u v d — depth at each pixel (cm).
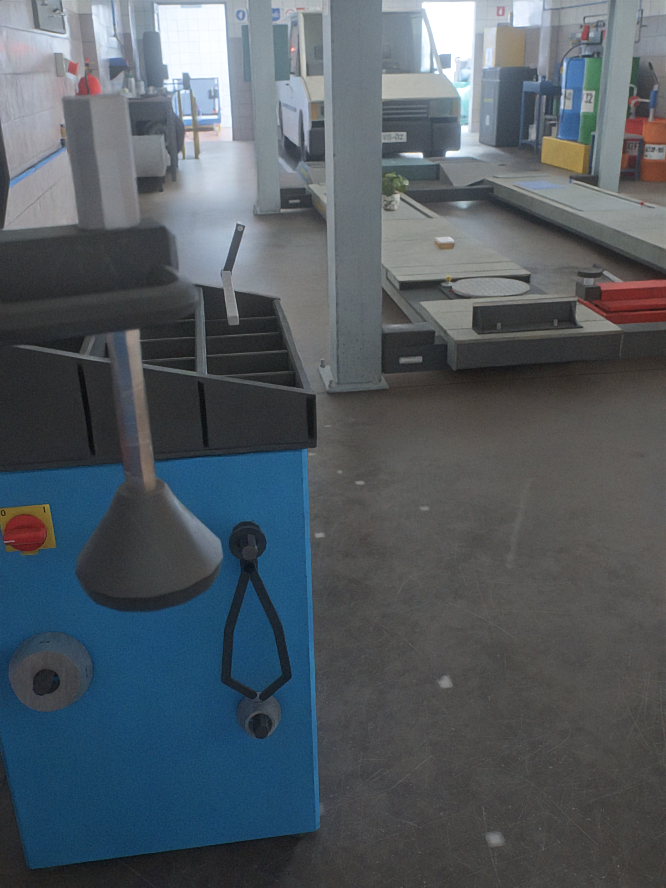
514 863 141.5
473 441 297.5
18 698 126.6
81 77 622.2
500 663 188.3
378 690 181.0
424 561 227.1
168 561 50.0
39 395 107.9
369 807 152.7
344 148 312.2
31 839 137.5
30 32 467.5
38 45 488.9
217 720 133.5
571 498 257.8
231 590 124.6
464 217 715.5
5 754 130.2
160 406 110.8
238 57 1413.9
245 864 142.3
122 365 47.4
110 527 50.6
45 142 487.2
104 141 42.2
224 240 643.4
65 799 135.3
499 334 346.7
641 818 149.3
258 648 129.3
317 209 723.8
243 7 1386.1
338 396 339.9
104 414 110.1
